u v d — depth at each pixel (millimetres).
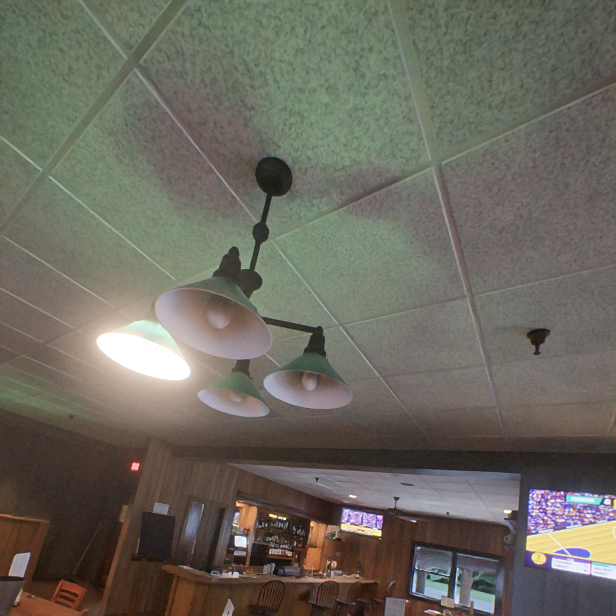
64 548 7357
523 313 1501
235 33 816
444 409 2618
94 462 7760
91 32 866
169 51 873
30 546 5370
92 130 1102
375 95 877
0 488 6451
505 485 4476
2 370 3887
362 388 2532
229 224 1351
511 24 721
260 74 881
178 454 6276
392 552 9586
